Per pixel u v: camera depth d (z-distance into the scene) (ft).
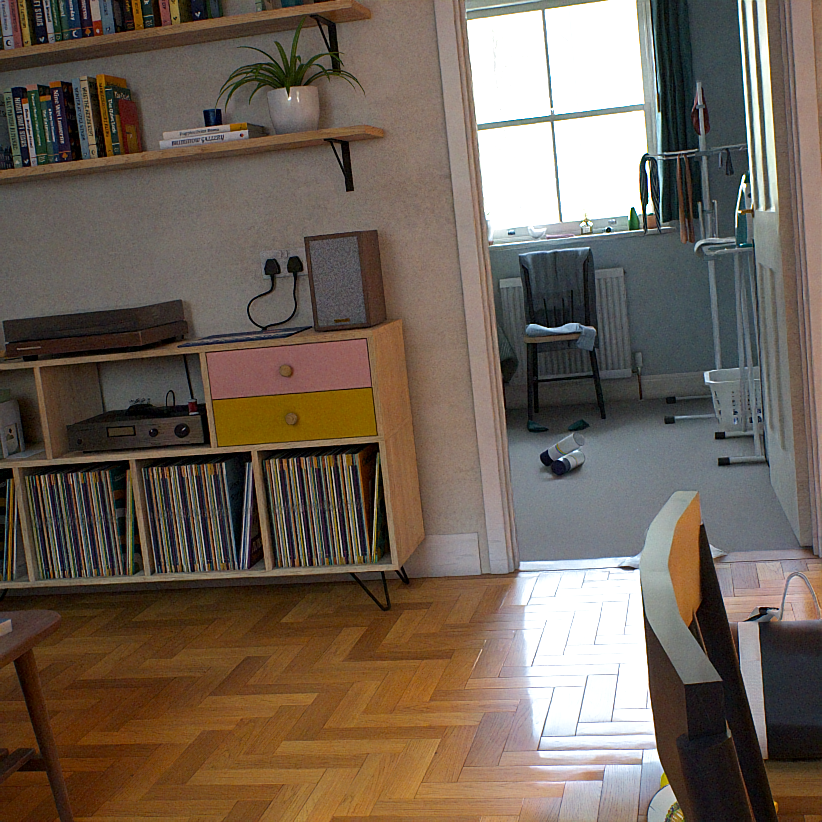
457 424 12.617
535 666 9.985
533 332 21.373
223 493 11.957
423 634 11.072
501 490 12.631
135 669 10.956
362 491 11.662
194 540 12.091
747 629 7.805
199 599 12.965
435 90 12.143
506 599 11.839
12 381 13.437
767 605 10.866
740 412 18.725
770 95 11.927
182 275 12.961
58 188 13.089
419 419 12.688
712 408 21.446
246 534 11.956
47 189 13.115
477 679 9.835
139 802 8.255
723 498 14.916
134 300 13.112
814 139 11.463
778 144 11.911
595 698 9.195
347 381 11.452
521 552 13.458
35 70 12.938
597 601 11.483
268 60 12.429
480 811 7.616
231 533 12.002
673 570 2.464
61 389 12.441
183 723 9.568
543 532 14.214
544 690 9.461
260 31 12.228
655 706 2.043
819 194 11.528
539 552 13.381
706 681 1.741
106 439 12.169
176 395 13.182
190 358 13.086
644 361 23.230
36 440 13.488
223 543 12.035
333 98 12.357
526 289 22.623
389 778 8.214
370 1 12.136
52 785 7.844
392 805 7.821
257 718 9.510
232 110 12.582
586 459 18.169
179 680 10.554
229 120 12.604
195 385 13.121
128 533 12.209
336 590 12.760
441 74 12.054
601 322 22.981
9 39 12.270
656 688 2.007
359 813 7.760
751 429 18.763
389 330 11.955
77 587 13.723
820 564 11.887
